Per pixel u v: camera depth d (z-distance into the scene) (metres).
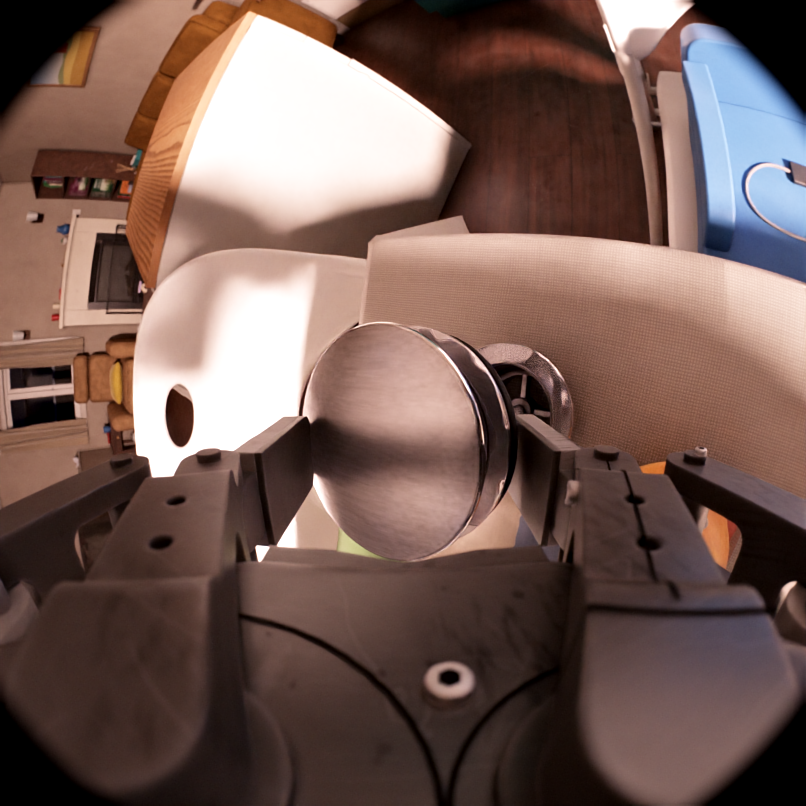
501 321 0.187
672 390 0.133
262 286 0.434
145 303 1.993
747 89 0.131
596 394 0.158
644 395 0.143
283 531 0.079
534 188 0.833
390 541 0.091
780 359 0.095
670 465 0.054
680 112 0.270
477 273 0.192
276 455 0.078
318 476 0.106
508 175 0.874
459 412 0.076
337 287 0.468
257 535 0.068
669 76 0.258
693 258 0.119
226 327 0.441
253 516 0.067
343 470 0.093
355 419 0.089
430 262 0.211
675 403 0.133
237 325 0.447
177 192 0.521
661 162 0.594
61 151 1.689
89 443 3.458
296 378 0.506
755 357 0.104
